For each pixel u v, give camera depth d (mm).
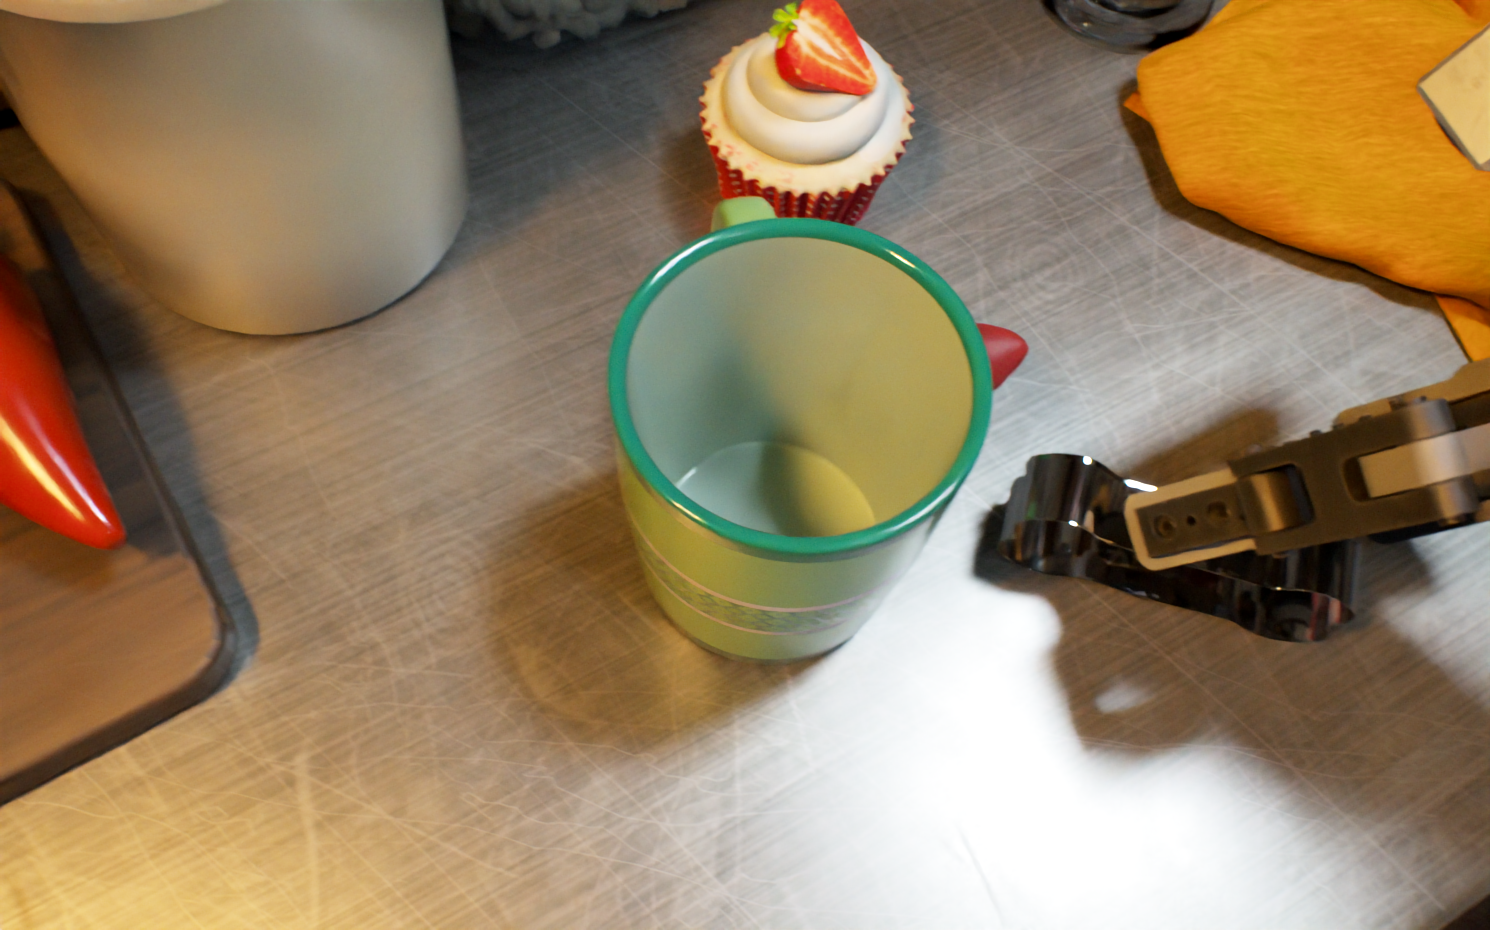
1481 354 440
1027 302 442
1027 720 381
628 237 445
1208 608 392
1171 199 464
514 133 461
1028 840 366
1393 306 449
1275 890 364
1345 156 463
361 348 421
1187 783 376
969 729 379
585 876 356
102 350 416
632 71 475
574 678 379
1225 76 456
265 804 360
